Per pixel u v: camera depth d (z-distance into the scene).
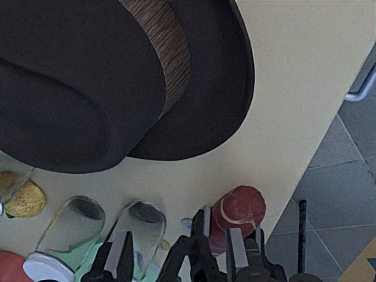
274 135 0.439
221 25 0.372
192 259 0.464
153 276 0.697
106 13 0.324
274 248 2.148
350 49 0.354
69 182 0.616
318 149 1.651
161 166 0.528
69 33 0.309
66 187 0.627
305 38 0.360
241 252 0.202
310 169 1.730
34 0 0.306
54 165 0.391
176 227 0.604
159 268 0.695
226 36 0.375
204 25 0.378
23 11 0.303
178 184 0.540
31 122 0.352
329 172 1.708
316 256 2.083
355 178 1.686
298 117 0.415
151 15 0.347
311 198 1.835
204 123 0.446
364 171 1.649
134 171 0.551
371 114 1.477
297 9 0.346
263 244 0.492
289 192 0.486
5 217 0.752
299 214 1.833
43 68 0.300
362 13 0.332
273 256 2.194
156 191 0.564
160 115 0.397
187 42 0.383
